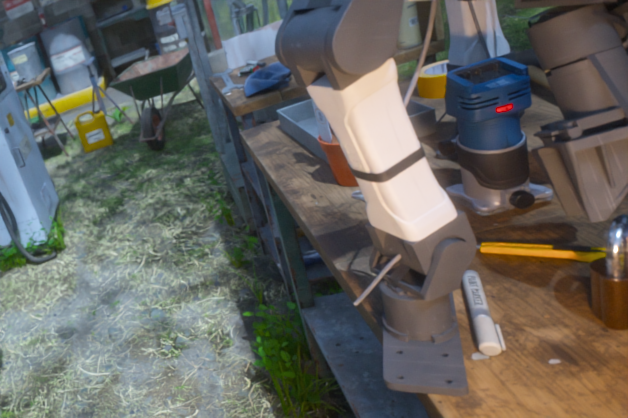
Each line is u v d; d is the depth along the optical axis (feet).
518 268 2.109
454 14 2.863
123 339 7.200
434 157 3.087
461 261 1.785
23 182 10.417
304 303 5.014
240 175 8.130
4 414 6.767
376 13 1.501
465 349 1.875
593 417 1.518
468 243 1.799
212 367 6.089
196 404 5.693
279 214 4.727
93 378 6.722
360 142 1.709
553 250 2.079
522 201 2.374
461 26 2.838
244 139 4.522
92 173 14.170
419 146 1.715
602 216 1.671
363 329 4.522
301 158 3.756
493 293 2.047
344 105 1.650
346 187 3.168
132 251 9.321
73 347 7.481
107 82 25.958
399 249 1.888
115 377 6.578
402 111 1.670
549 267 2.054
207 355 6.296
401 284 1.911
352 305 4.824
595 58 1.648
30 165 11.245
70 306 8.505
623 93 1.629
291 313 6.381
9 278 10.328
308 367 5.104
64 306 8.578
